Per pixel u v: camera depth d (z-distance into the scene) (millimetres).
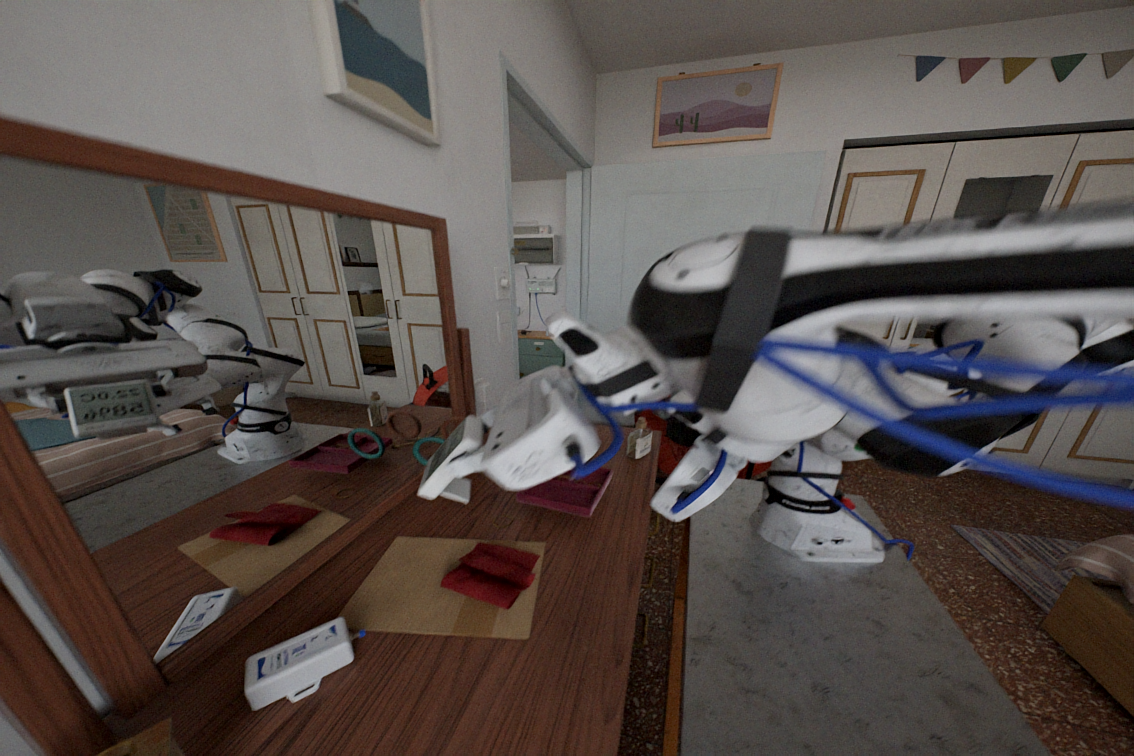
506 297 1150
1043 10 1402
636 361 300
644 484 787
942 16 1437
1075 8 1391
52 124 315
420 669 418
